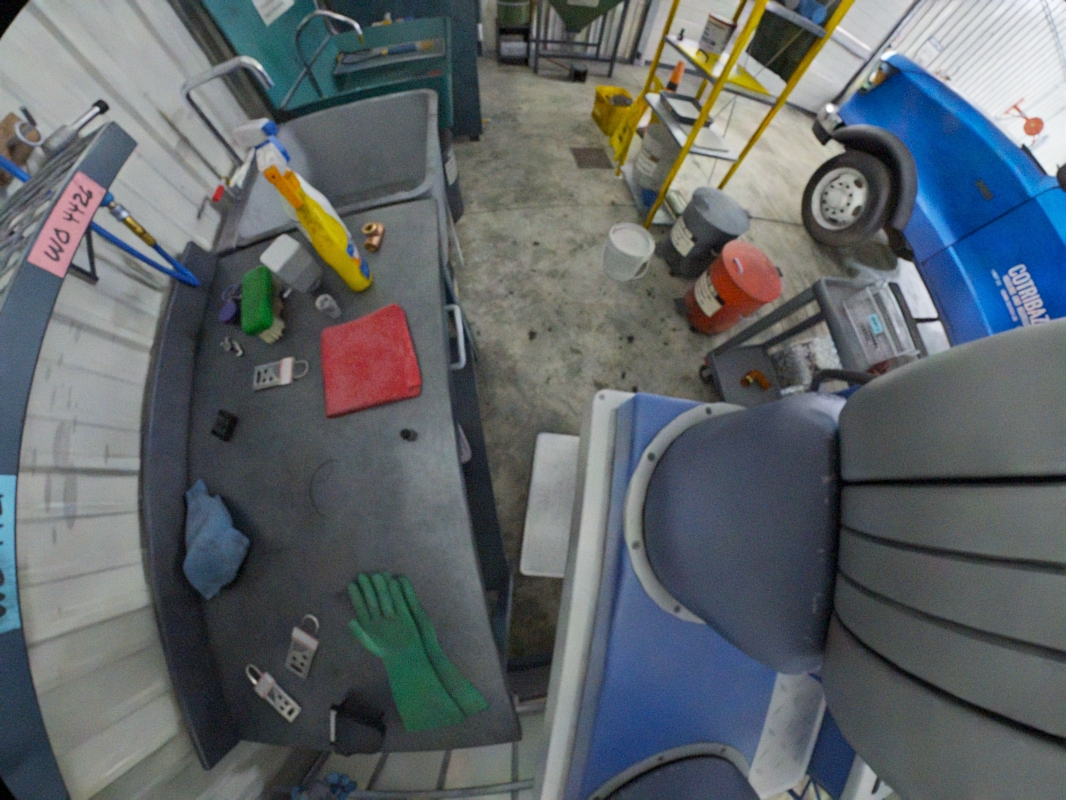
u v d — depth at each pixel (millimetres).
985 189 658
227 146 405
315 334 443
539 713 543
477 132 1654
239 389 407
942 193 889
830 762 146
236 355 409
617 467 202
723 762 126
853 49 1663
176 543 307
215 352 414
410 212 514
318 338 443
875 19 1257
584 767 132
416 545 394
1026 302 630
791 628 79
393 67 906
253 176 507
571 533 233
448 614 377
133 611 220
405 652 343
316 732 297
